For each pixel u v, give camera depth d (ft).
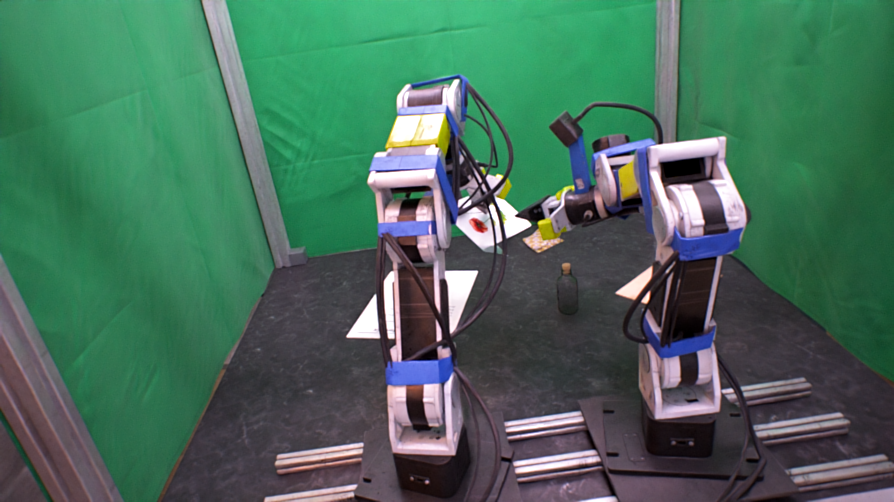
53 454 1.825
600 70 4.459
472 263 4.412
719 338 3.131
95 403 2.238
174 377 2.880
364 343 3.561
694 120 4.268
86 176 2.387
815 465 2.199
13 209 1.950
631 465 2.262
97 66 2.591
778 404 2.614
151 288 2.783
